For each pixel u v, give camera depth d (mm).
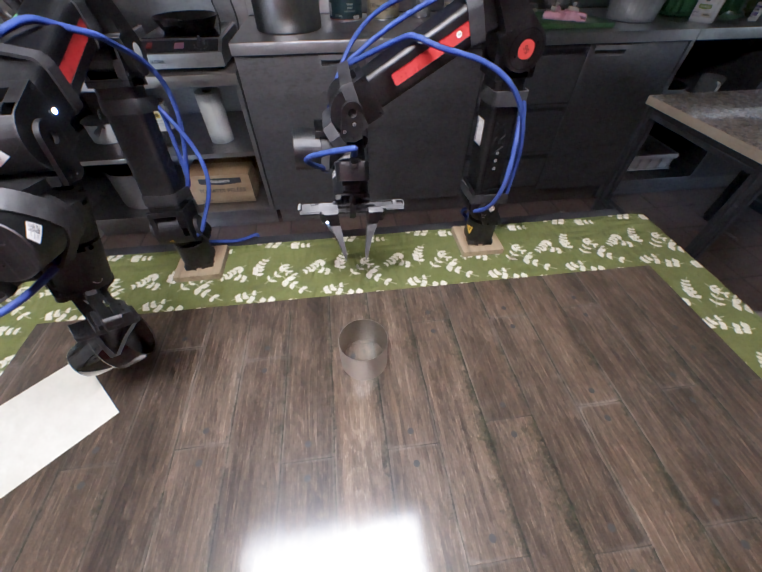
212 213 1796
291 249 748
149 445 461
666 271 699
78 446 461
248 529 397
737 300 644
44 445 461
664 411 493
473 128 1644
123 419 486
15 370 540
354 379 529
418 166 1755
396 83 466
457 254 736
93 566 374
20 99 286
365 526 399
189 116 1903
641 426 478
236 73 1343
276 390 516
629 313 619
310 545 386
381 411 494
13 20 323
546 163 1844
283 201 1800
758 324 605
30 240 279
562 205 2092
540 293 653
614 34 1406
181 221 579
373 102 474
